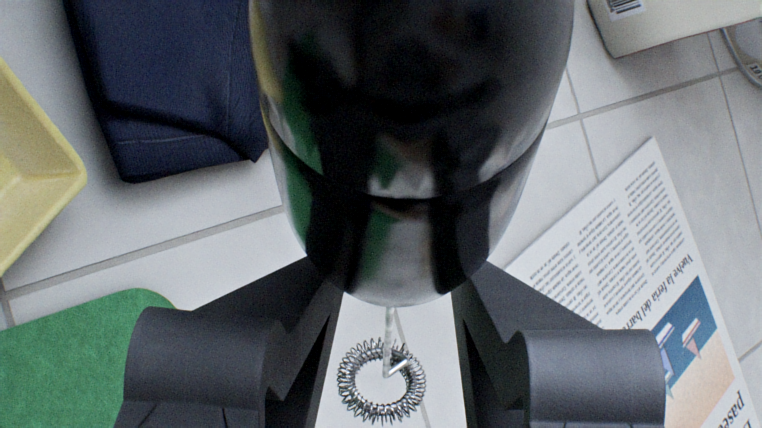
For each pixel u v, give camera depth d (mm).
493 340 186
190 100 362
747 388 609
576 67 541
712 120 627
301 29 122
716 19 515
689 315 571
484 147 133
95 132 354
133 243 357
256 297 194
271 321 165
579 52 545
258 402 158
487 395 205
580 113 537
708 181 612
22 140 322
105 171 354
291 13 123
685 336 565
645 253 551
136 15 350
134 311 348
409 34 118
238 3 389
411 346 434
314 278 206
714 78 638
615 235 535
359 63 121
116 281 350
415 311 439
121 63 344
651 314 546
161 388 159
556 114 523
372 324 422
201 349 160
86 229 346
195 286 371
